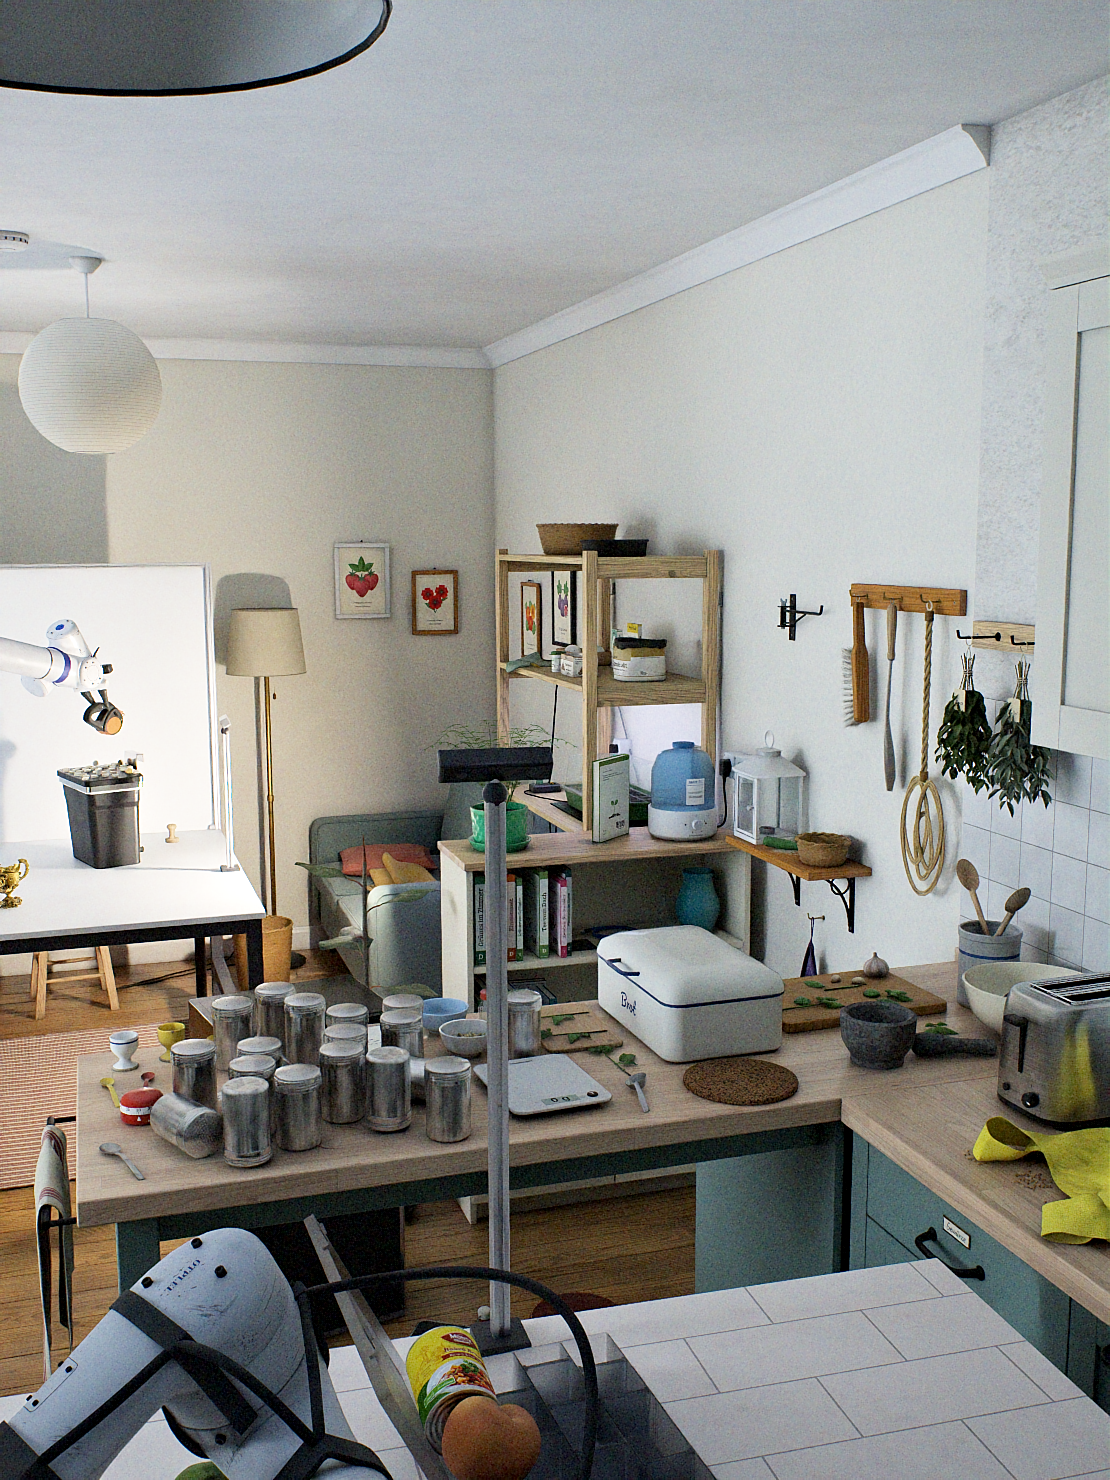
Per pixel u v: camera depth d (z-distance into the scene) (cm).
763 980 251.1
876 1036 242.8
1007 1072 227.6
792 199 346.2
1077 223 261.8
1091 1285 175.5
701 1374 160.2
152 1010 555.1
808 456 362.4
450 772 154.9
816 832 353.8
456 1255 365.0
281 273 441.0
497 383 624.3
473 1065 248.2
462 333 573.4
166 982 590.0
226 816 473.9
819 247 352.0
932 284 306.7
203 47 78.1
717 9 220.7
